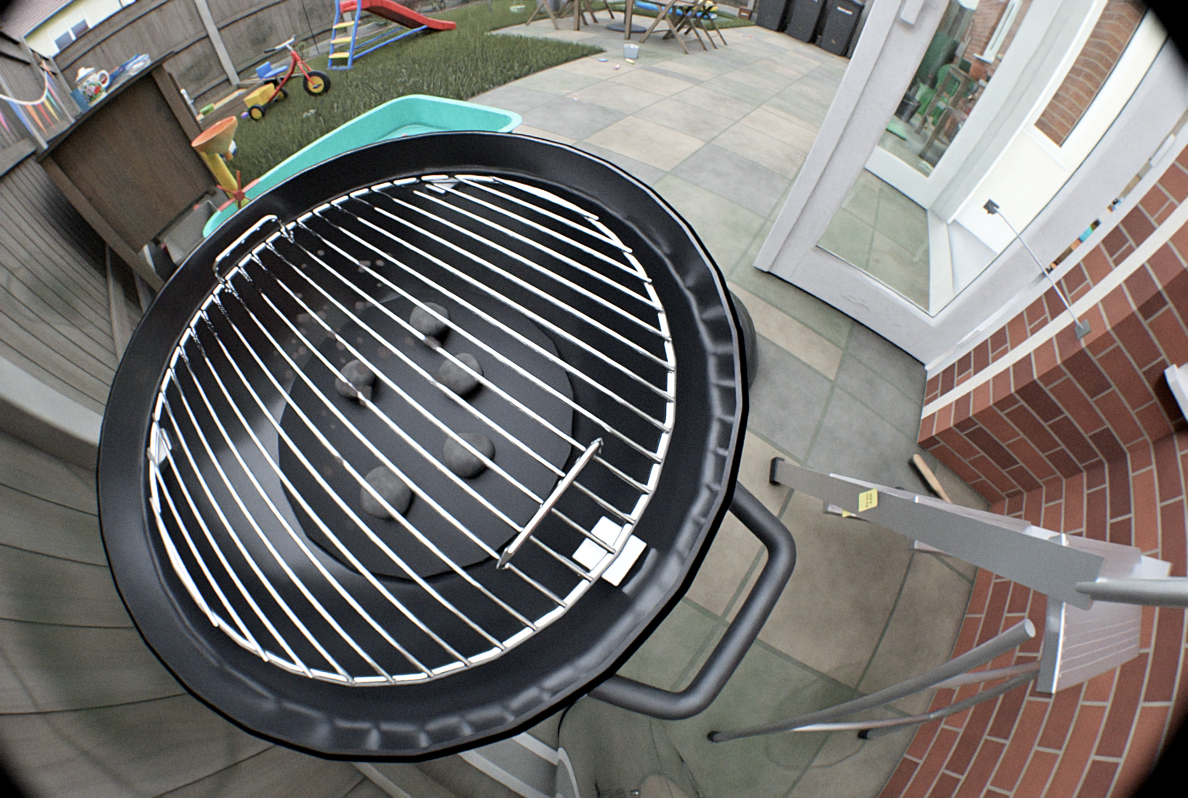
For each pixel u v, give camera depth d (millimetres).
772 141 1663
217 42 1923
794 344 1044
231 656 139
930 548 373
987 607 595
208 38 1816
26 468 167
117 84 412
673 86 1961
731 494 160
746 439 909
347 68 2341
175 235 1143
